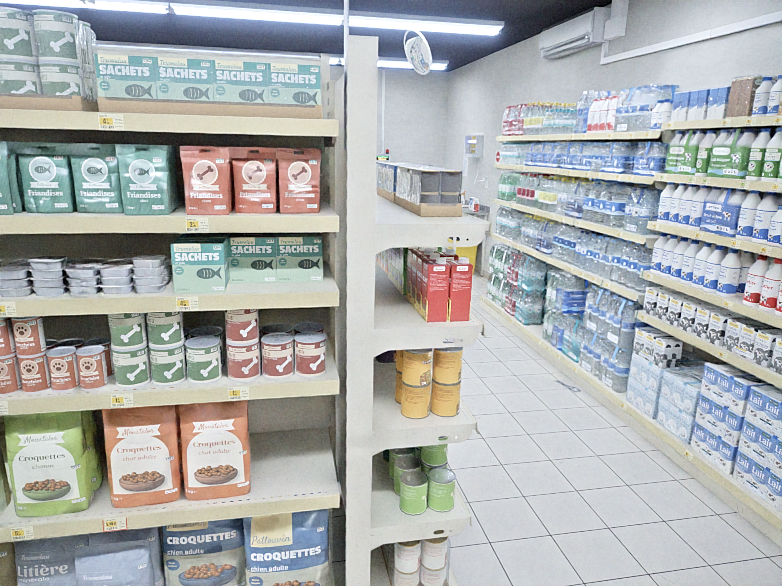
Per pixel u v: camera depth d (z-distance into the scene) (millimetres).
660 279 3384
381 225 1600
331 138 1659
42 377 1568
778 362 2629
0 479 1656
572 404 3929
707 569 2398
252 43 6975
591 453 3297
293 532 1870
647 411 3495
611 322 3872
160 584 1963
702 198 3089
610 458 3249
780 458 2568
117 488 1685
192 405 1710
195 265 1557
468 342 1755
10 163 1451
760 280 2733
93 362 1577
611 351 3873
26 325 1514
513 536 2574
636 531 2628
